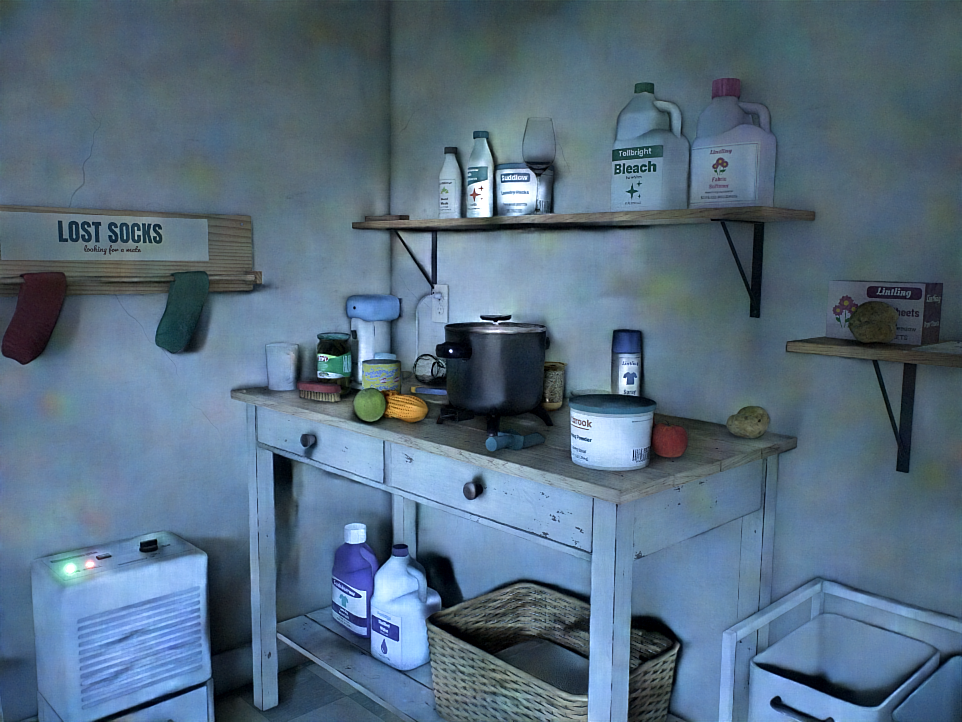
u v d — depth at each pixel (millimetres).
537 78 2177
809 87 1661
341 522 2655
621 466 1423
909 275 1553
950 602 1546
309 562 2585
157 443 2215
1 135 1895
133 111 2090
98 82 2027
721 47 1792
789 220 1678
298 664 2572
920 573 1581
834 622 1646
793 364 1731
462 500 1632
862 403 1634
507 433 1578
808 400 1713
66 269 2000
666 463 1481
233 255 2293
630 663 1898
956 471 1521
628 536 1380
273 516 2275
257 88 2315
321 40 2439
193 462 2290
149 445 2201
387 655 2122
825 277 1668
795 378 1730
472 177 2194
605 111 2027
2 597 1989
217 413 2325
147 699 1962
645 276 1980
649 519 1433
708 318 1867
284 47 2360
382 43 2588
